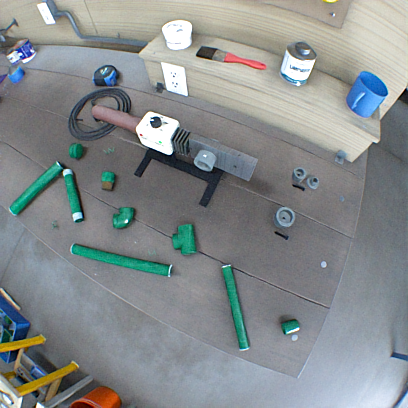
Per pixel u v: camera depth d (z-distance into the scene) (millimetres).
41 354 1134
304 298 450
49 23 654
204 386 1069
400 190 1400
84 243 507
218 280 466
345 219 493
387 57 353
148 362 1133
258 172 546
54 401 672
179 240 468
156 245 499
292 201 516
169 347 1164
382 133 1584
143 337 1189
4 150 631
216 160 435
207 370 1105
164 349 1160
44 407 574
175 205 528
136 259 470
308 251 474
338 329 1124
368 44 359
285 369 388
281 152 562
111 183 538
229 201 525
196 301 454
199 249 491
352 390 944
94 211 534
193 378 1090
